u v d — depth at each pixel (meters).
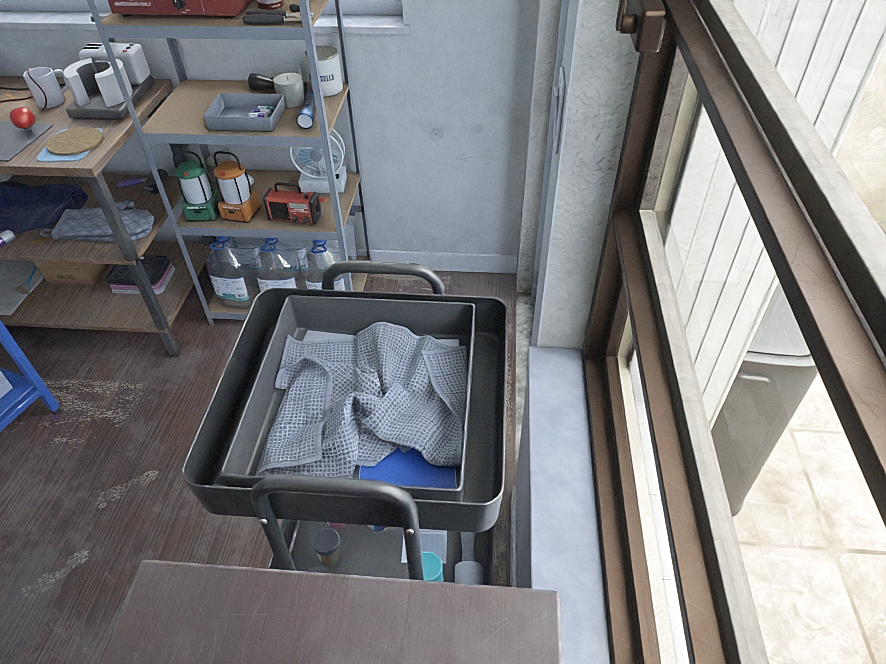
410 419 0.908
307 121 1.863
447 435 0.907
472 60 2.031
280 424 0.920
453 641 0.443
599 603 0.938
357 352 1.022
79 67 1.922
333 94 2.018
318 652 0.440
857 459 0.324
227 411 0.930
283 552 0.856
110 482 1.956
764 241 0.448
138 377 2.254
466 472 0.881
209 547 1.802
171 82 2.143
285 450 0.882
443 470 0.878
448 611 0.458
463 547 1.221
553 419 1.173
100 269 2.418
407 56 2.039
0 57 2.158
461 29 1.968
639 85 0.871
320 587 0.472
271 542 0.831
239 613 0.460
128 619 0.458
